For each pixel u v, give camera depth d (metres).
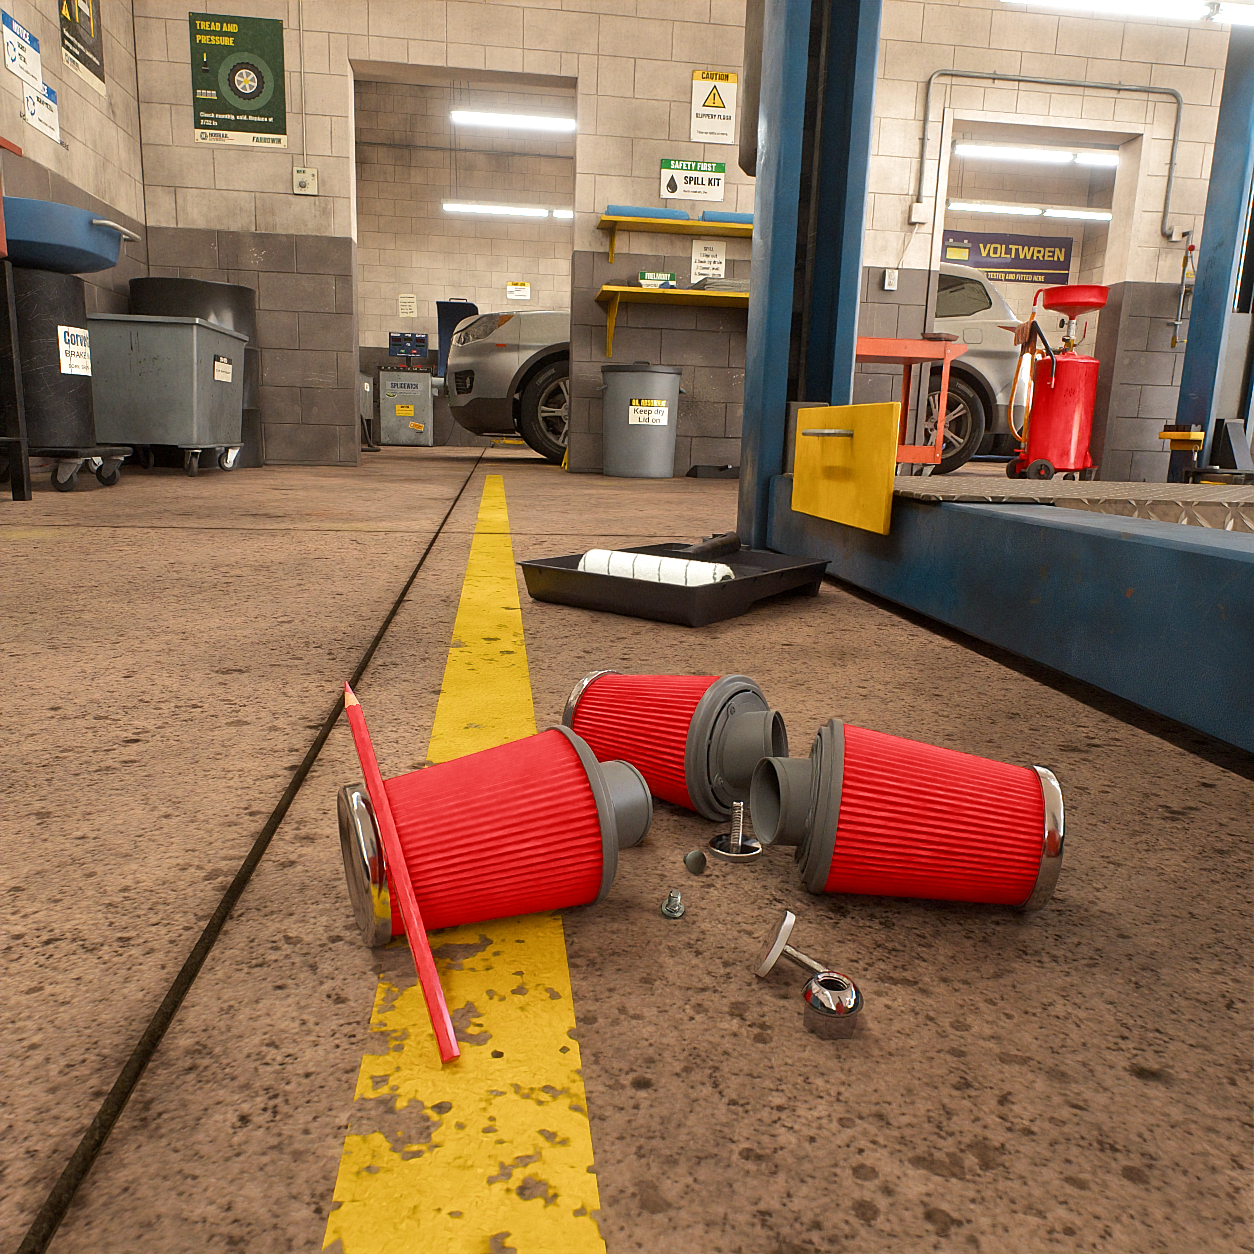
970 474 7.584
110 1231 0.274
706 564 1.216
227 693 0.821
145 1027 0.366
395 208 11.946
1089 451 6.047
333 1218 0.281
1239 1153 0.319
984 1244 0.280
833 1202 0.293
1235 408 5.426
